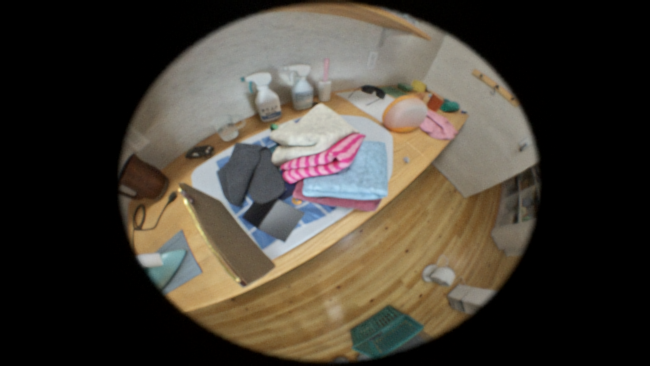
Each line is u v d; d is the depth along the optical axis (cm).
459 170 120.9
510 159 60.3
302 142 23.0
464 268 86.1
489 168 85.7
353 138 26.6
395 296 78.6
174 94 18.5
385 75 64.6
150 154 24.2
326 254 97.2
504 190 134.5
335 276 88.5
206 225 13.5
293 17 16.3
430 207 121.2
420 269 90.6
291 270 88.6
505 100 38.3
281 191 27.6
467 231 107.9
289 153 24.6
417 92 76.4
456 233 107.2
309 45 30.2
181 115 25.7
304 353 41.7
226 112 37.9
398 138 44.1
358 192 23.7
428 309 66.9
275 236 23.2
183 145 34.3
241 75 29.2
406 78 76.4
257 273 13.7
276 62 31.7
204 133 38.0
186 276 17.3
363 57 45.3
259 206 25.7
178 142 31.7
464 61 43.8
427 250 99.5
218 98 31.2
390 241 104.1
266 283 80.5
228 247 13.8
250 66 28.0
